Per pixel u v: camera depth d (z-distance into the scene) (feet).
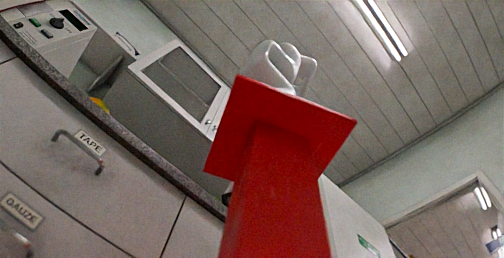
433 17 6.751
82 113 1.624
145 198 1.615
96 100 1.798
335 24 7.201
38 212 1.089
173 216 1.698
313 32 7.382
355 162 9.644
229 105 1.384
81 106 1.596
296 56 2.630
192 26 7.615
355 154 9.455
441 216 10.774
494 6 6.252
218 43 7.815
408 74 7.708
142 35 6.209
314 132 1.421
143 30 6.388
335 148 1.463
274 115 1.389
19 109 1.278
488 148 6.589
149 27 6.723
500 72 7.240
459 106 8.040
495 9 6.290
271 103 1.353
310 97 8.451
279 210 0.895
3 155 1.089
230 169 1.621
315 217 0.930
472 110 7.845
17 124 1.228
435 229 11.251
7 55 1.368
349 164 9.719
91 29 2.422
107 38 3.943
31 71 1.461
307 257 0.771
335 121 1.373
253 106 1.373
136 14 6.593
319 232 0.875
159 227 1.566
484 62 7.173
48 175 1.225
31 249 0.898
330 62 7.788
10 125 1.192
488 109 7.359
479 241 11.566
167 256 1.486
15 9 1.776
